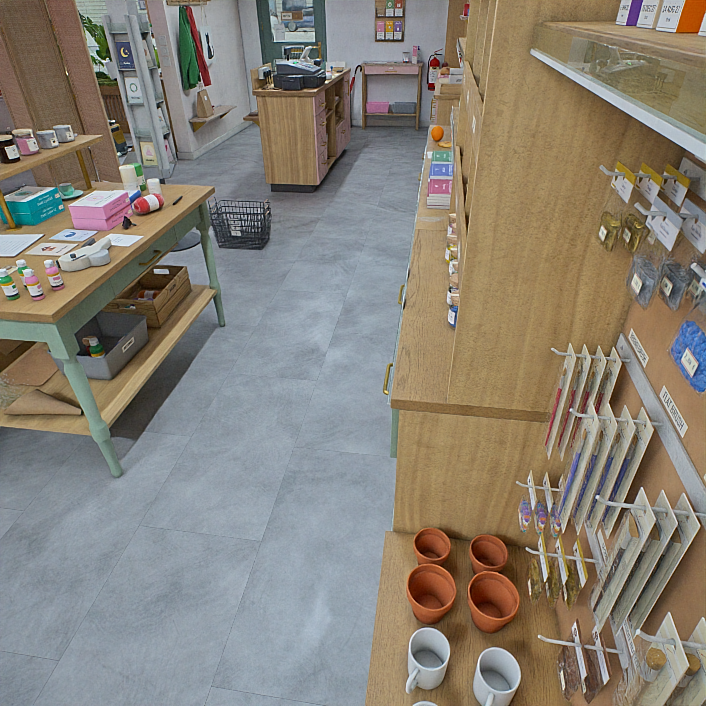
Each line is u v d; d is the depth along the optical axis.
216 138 6.726
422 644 1.063
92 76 4.465
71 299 1.574
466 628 1.122
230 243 3.963
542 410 1.026
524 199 0.790
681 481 0.660
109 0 3.044
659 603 0.691
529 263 0.849
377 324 2.949
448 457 1.143
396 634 1.113
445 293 1.451
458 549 1.284
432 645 1.060
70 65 4.585
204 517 1.848
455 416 1.069
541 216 0.801
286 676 1.408
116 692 1.379
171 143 3.622
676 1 0.396
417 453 1.151
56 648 1.475
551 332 0.919
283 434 2.201
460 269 0.960
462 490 1.200
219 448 2.135
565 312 0.892
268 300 3.200
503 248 0.841
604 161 0.741
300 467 2.043
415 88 7.350
